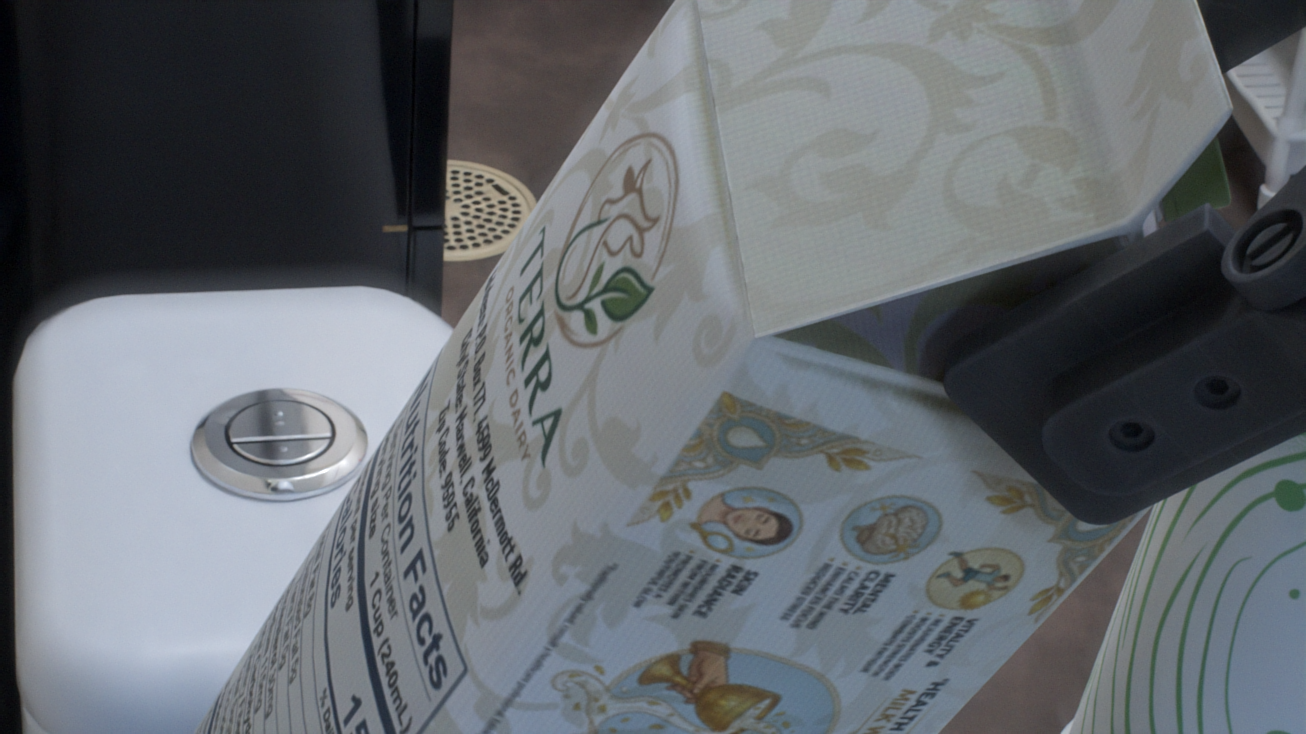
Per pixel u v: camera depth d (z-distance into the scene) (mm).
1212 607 477
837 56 379
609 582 384
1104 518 366
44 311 1349
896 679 403
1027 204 351
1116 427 347
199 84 1290
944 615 393
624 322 378
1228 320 333
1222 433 344
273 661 469
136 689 965
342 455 1046
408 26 1290
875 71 374
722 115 379
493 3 2958
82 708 970
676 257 371
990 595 391
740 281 361
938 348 365
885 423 364
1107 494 354
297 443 1048
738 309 358
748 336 355
